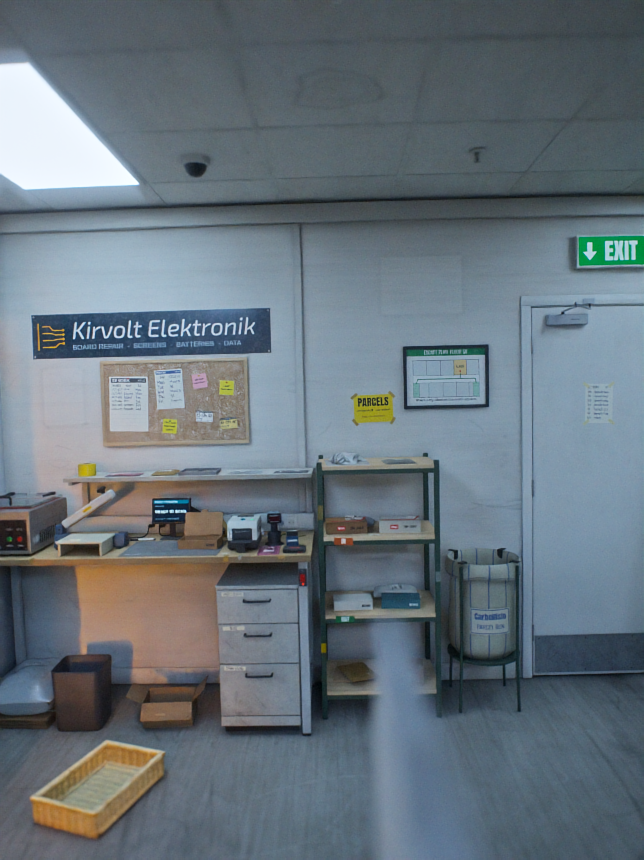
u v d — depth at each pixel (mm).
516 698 3370
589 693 3397
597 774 2669
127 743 3012
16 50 1880
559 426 3540
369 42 1894
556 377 3525
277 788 2640
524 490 3547
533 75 2117
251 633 3032
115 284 3544
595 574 3581
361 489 3579
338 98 2263
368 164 2931
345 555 3602
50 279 3550
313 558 3606
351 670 3368
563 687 3477
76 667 3310
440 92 2231
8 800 2580
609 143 2721
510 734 3013
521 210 3433
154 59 1963
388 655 702
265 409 3565
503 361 3525
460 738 2992
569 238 3480
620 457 3542
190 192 3270
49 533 3259
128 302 3548
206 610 3635
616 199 3419
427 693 3189
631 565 3574
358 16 1763
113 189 3185
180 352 3554
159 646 3652
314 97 2251
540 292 3500
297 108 2335
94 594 3643
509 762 2782
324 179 3124
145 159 2796
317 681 3631
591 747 2877
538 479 3558
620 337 3506
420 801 446
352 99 2273
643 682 3502
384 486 3576
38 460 3607
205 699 3448
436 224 3491
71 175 2942
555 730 3035
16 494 3459
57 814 2400
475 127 2537
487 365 3512
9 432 3602
